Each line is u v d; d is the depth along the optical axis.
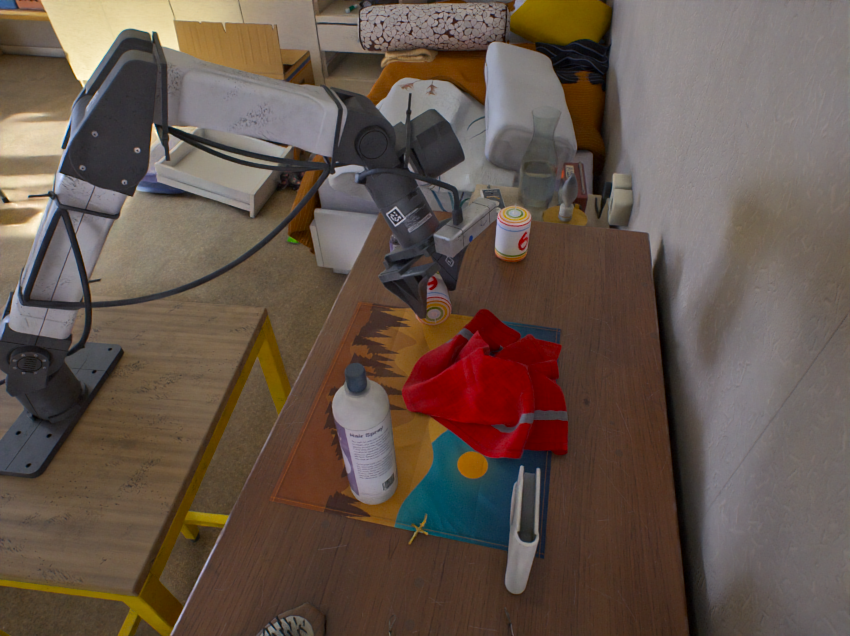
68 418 0.681
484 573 0.542
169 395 0.714
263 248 2.356
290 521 0.586
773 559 0.413
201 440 0.664
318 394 0.704
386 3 2.883
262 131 0.558
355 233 1.921
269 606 0.527
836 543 0.341
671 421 0.721
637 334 0.762
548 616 0.513
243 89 0.526
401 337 0.770
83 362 0.746
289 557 0.559
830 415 0.366
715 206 0.665
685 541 0.606
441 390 0.670
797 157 0.467
